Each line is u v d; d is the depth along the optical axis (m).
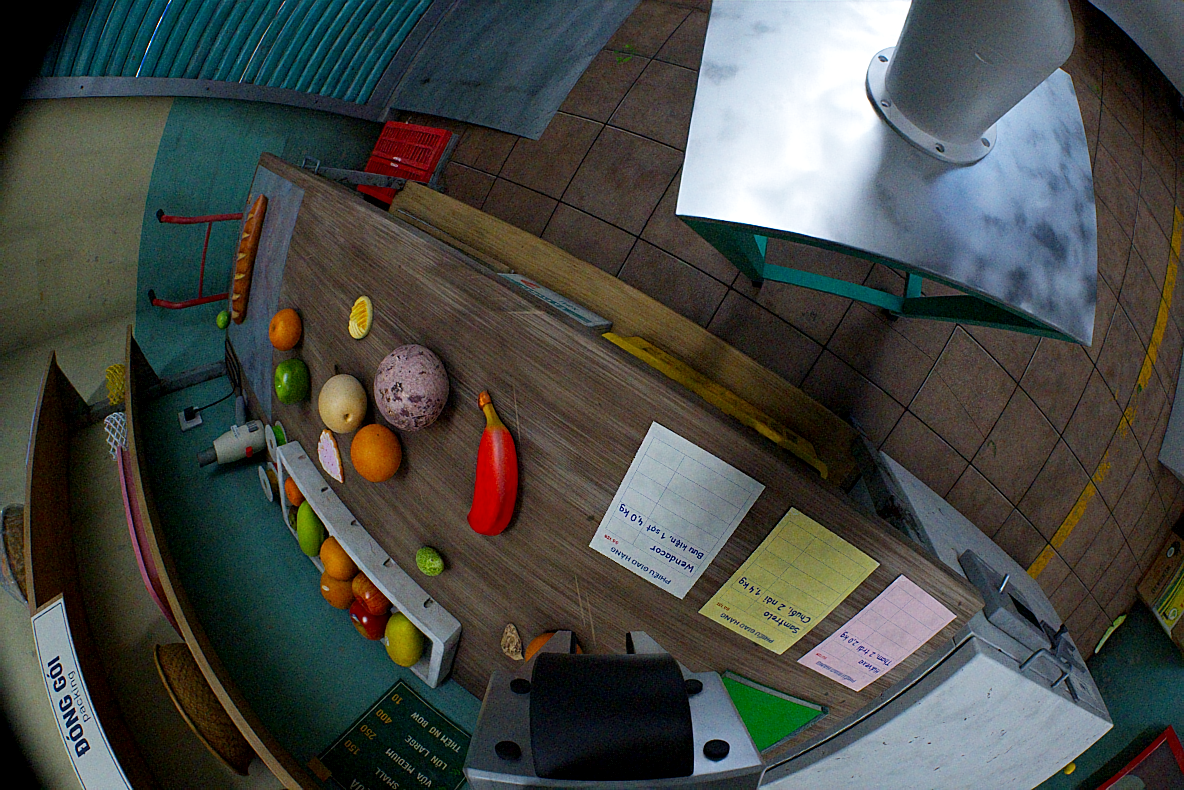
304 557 0.587
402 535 0.503
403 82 1.070
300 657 0.415
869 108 0.228
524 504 0.413
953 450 1.022
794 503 0.335
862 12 0.187
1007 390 0.922
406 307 0.398
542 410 0.377
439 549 0.481
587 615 0.432
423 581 0.519
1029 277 0.222
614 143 1.065
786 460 0.340
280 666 0.366
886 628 0.338
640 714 0.071
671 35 0.898
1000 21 0.054
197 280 0.730
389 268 0.394
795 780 0.439
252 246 0.491
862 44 0.204
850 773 0.409
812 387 1.108
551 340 0.357
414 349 0.355
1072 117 0.137
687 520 0.364
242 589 0.409
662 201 1.083
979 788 0.360
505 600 0.467
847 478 1.141
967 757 0.348
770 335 1.105
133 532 0.149
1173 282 0.457
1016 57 0.070
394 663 0.553
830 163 0.254
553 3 0.890
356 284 0.417
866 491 0.958
